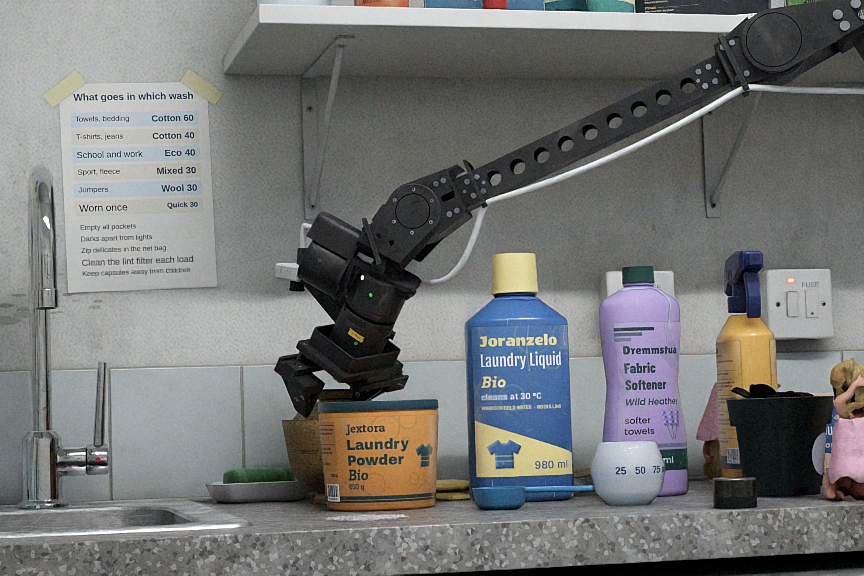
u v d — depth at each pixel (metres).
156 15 2.112
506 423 1.823
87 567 1.443
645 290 1.870
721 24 1.975
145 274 2.088
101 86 2.090
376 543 1.499
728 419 1.895
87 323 2.069
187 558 1.462
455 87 2.192
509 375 1.826
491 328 1.830
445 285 2.172
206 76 2.121
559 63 2.122
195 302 2.100
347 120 2.157
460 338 2.172
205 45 2.123
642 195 2.240
